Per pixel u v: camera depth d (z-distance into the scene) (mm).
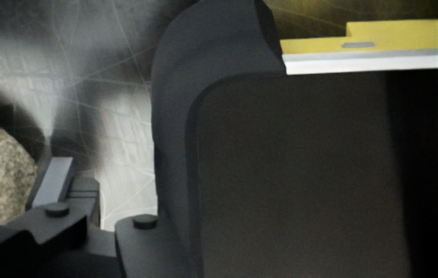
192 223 226
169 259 189
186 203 222
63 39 245
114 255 203
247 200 228
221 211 229
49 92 251
